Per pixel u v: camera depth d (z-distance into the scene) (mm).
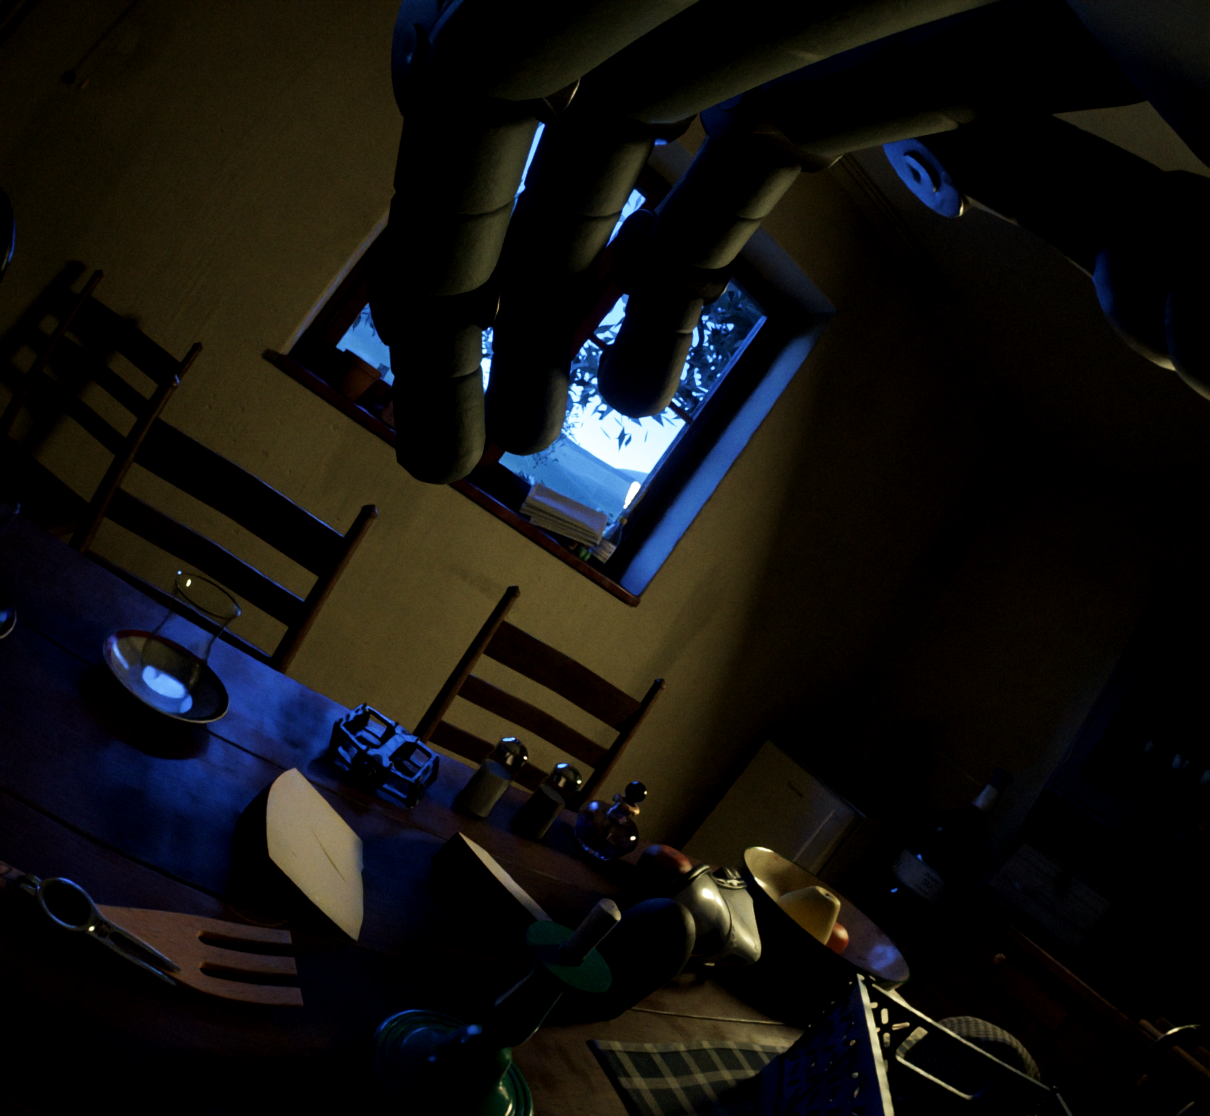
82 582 479
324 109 1315
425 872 485
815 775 2067
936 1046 537
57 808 272
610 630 2017
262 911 328
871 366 2119
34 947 192
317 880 367
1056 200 57
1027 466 2521
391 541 1699
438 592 1785
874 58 55
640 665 2092
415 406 86
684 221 89
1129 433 1908
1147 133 943
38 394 1234
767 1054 493
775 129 73
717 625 2161
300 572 1628
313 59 1259
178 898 289
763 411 2040
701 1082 410
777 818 2009
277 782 399
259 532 887
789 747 2462
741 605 2176
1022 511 2444
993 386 2339
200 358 1388
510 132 59
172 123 1178
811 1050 412
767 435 2037
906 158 78
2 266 316
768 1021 559
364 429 1594
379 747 573
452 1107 262
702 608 2120
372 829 492
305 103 1292
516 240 86
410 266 72
